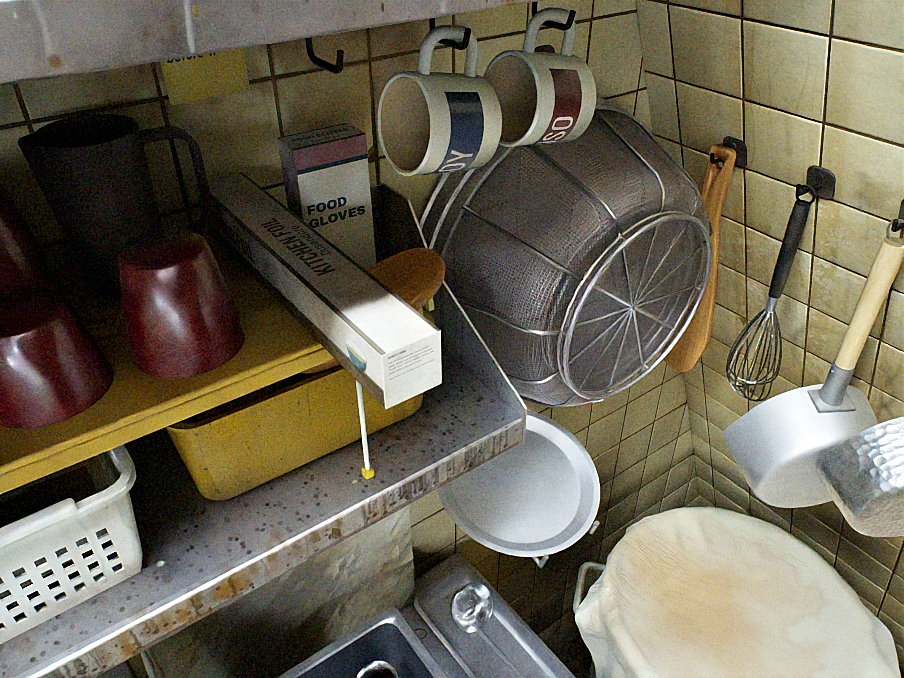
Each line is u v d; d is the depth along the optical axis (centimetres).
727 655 116.8
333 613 100.1
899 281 81.5
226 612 86.3
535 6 42.5
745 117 83.5
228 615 87.0
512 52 41.6
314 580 93.9
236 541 56.2
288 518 58.1
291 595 92.7
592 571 161.3
